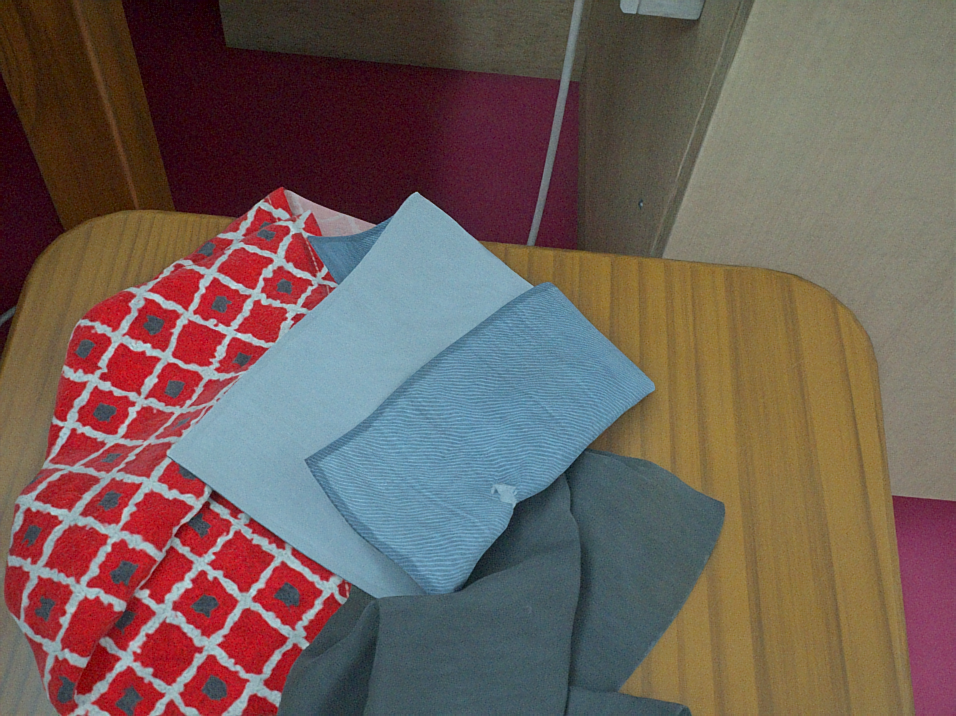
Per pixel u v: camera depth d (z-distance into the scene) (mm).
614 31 925
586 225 995
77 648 358
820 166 550
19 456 428
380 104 1191
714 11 537
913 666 866
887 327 665
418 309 460
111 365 437
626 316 488
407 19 1175
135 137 677
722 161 552
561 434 412
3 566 402
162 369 441
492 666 366
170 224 501
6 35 581
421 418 419
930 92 503
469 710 357
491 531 387
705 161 553
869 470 451
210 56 1217
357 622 358
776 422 461
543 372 431
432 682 354
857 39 480
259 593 382
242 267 463
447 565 374
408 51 1213
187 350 445
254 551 390
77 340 439
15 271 1029
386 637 347
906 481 838
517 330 445
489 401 427
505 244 509
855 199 569
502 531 393
